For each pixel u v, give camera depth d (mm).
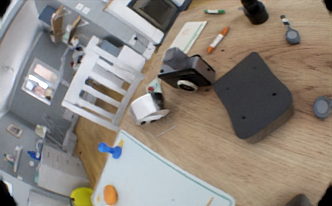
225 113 281
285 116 176
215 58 357
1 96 2328
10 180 1333
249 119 202
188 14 550
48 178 1817
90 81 2959
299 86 192
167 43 557
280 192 152
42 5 1829
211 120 296
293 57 214
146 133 420
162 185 303
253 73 225
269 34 269
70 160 2496
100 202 433
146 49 2446
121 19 2085
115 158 452
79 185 2132
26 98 3544
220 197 211
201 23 459
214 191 224
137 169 379
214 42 366
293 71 208
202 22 457
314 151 140
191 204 238
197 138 301
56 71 4174
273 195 157
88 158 2667
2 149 1655
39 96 3935
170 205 265
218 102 302
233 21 362
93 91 966
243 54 302
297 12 224
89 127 3285
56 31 2361
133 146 433
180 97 387
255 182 187
